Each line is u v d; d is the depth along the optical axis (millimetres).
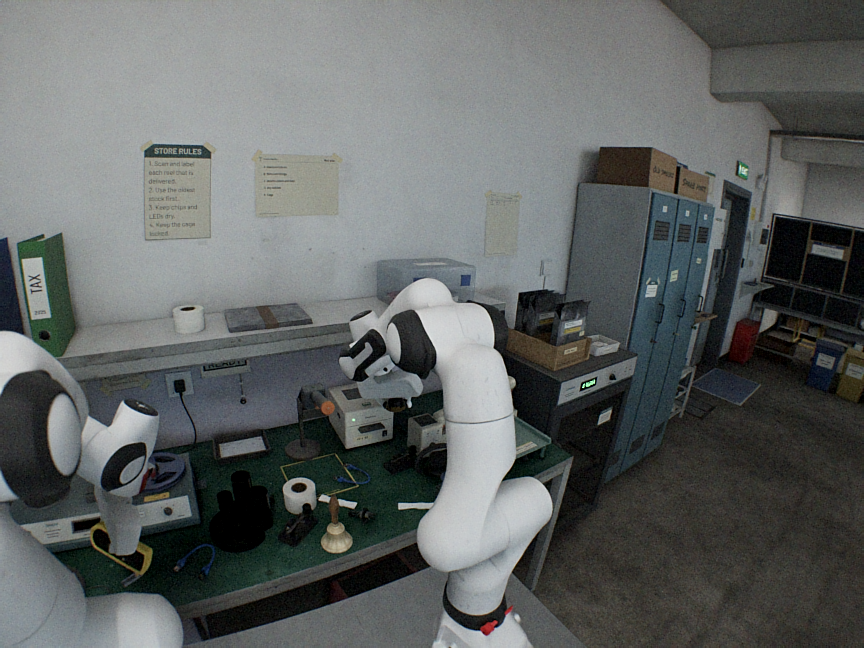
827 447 2609
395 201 1562
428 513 608
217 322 1193
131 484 624
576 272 2181
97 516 830
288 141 1282
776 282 4444
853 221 5085
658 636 1343
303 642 678
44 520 757
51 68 823
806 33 1939
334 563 918
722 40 2471
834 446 2611
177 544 878
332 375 1552
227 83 1120
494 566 641
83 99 903
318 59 1248
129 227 1082
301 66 1227
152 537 881
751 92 2505
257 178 1261
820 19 1713
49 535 744
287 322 1198
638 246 1843
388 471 1278
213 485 1119
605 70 2017
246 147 1214
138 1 894
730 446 2750
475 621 641
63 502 832
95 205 1008
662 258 1930
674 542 1870
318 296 1496
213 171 1180
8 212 864
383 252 1594
